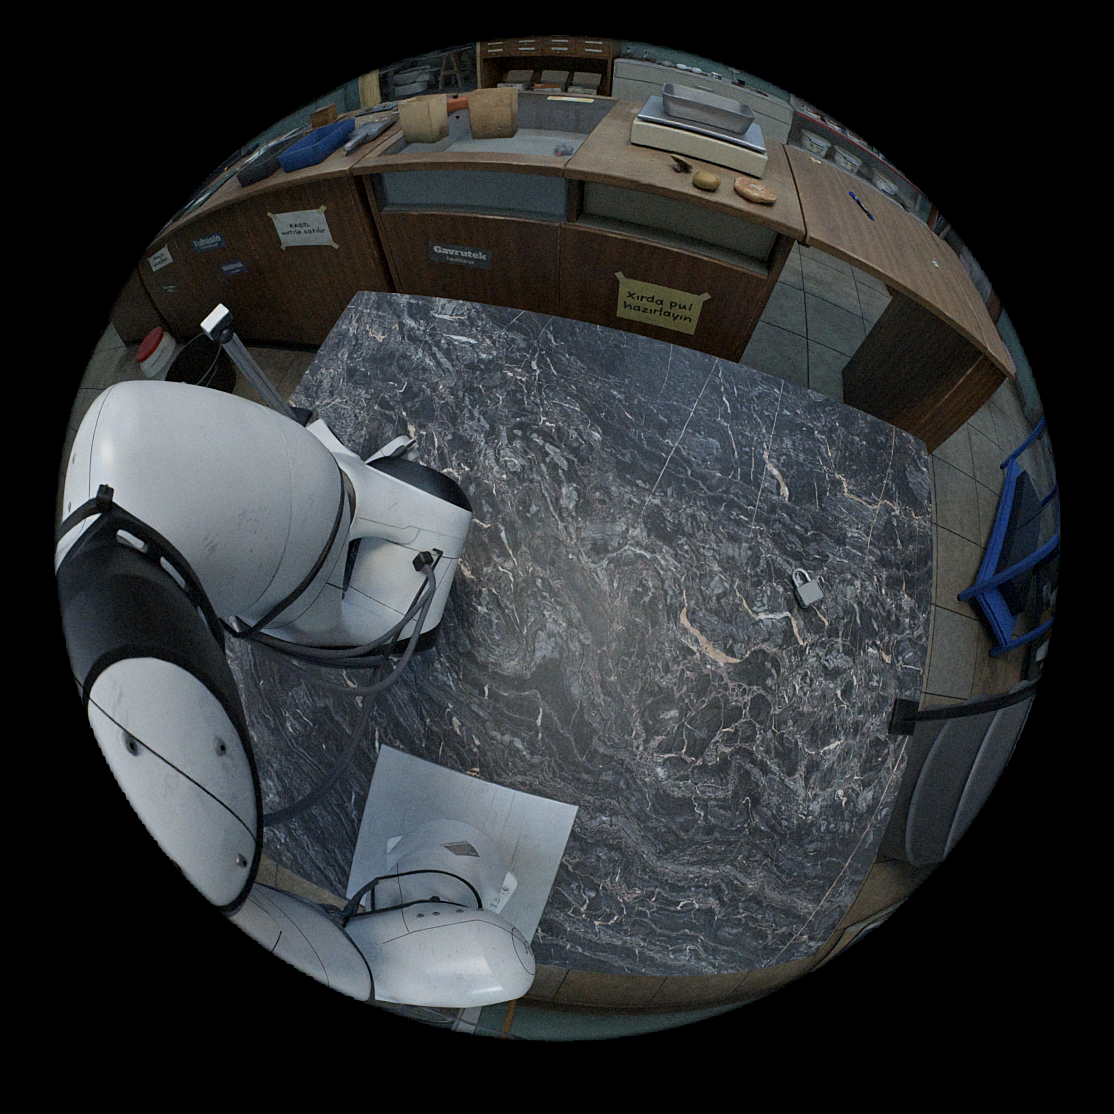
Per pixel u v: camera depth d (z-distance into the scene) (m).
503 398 0.794
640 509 0.735
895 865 1.096
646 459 0.761
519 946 0.252
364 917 0.262
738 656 0.667
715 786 0.608
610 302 1.136
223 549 0.158
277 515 0.186
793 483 0.753
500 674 0.659
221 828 0.071
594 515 0.731
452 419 0.781
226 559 0.162
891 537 0.726
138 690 0.063
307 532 0.211
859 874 0.536
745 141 0.696
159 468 0.123
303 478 0.206
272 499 0.182
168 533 0.127
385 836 0.571
